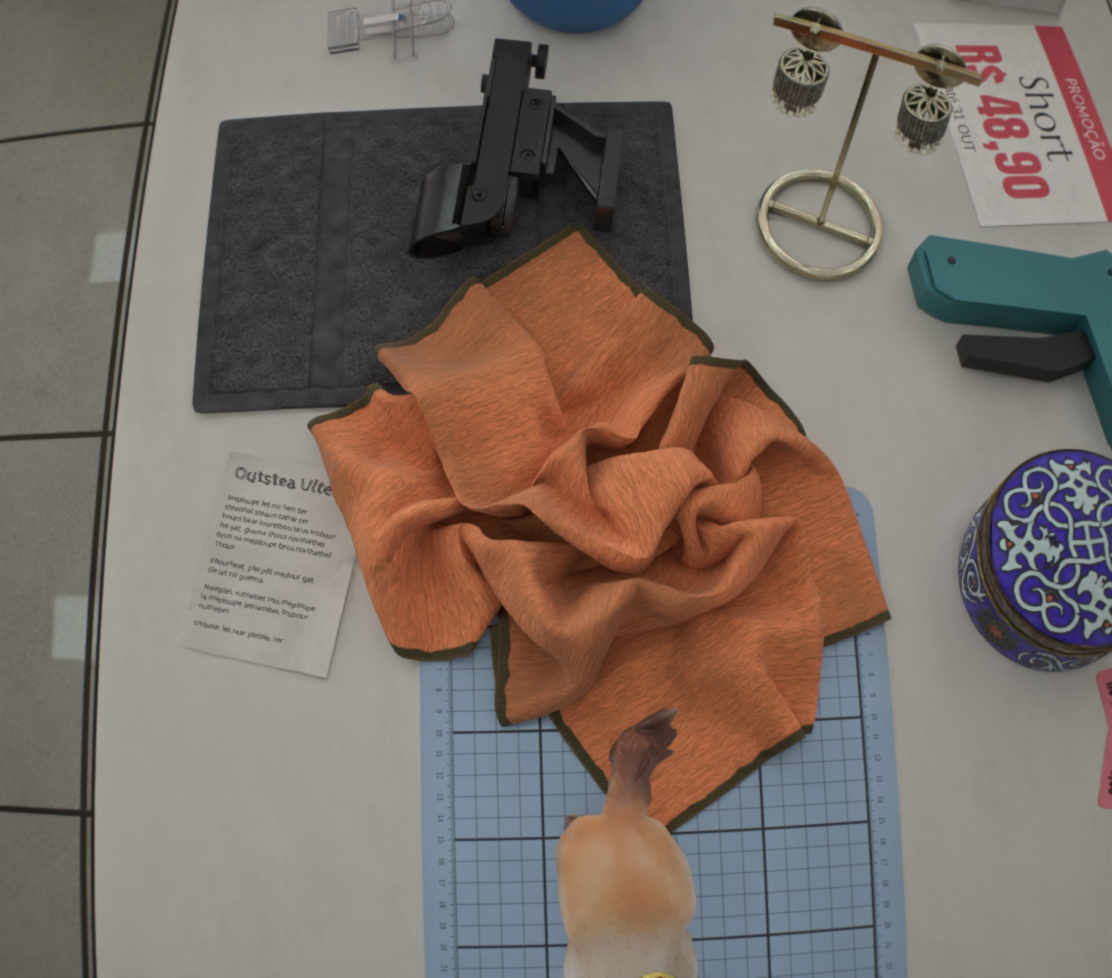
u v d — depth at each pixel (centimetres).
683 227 69.7
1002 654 62.4
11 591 129.1
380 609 61.3
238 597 63.1
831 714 61.3
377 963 57.5
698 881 58.7
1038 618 58.0
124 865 58.7
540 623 58.5
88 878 119.5
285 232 69.5
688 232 70.1
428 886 58.5
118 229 143.3
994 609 59.9
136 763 60.4
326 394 66.3
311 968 57.3
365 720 61.3
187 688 61.6
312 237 69.4
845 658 62.2
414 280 68.5
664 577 62.4
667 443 62.8
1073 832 59.5
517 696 60.8
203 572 63.5
